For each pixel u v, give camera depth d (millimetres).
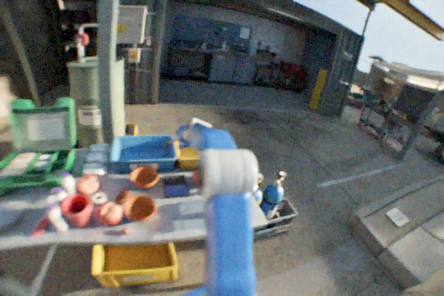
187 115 3386
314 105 5157
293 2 3200
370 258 1411
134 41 2719
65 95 3409
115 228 650
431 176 3132
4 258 962
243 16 5229
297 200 2038
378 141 4237
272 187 1382
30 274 922
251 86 5857
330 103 4781
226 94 4774
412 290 1194
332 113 5191
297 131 3629
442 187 2513
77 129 1762
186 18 4818
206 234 354
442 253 1344
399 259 1237
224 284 299
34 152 787
